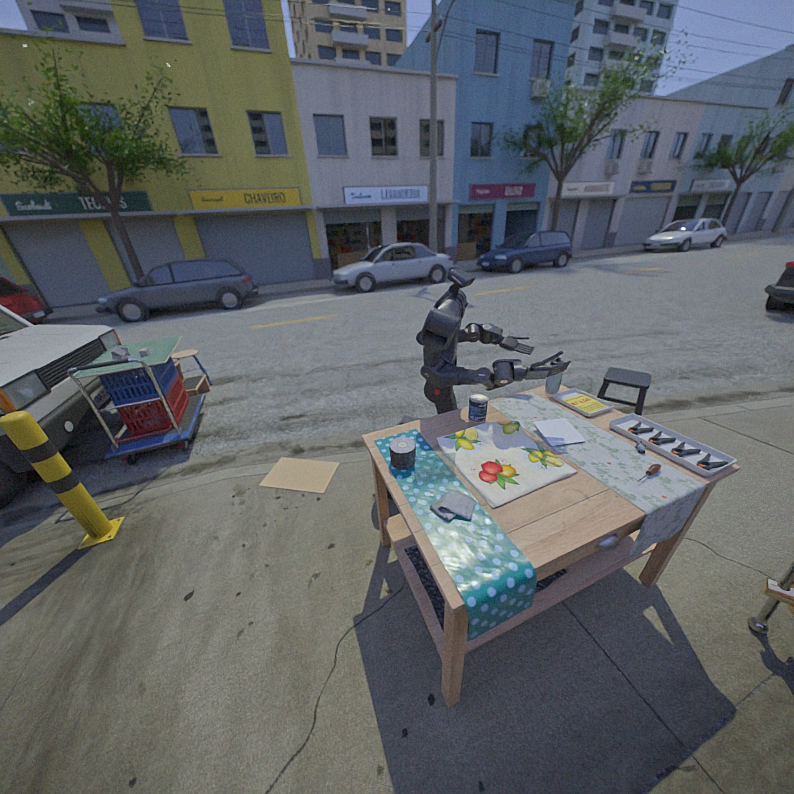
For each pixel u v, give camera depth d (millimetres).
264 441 2677
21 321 2885
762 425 2397
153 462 2513
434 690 1130
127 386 2387
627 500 963
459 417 1469
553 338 4626
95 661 1287
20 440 1494
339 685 1162
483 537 879
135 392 2427
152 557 1715
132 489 2235
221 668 1235
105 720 1119
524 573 780
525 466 1124
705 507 1759
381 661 1219
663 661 1159
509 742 1003
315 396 3407
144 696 1172
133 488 2244
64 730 1102
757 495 1808
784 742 963
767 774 910
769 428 2358
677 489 986
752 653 1162
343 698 1128
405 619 1348
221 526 1876
